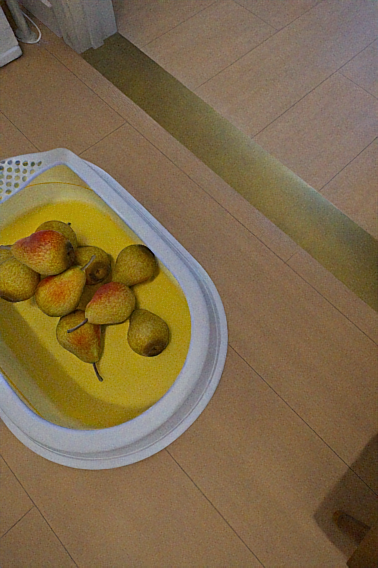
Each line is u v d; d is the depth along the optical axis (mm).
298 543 479
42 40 818
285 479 507
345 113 761
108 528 480
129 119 741
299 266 629
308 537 482
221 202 673
